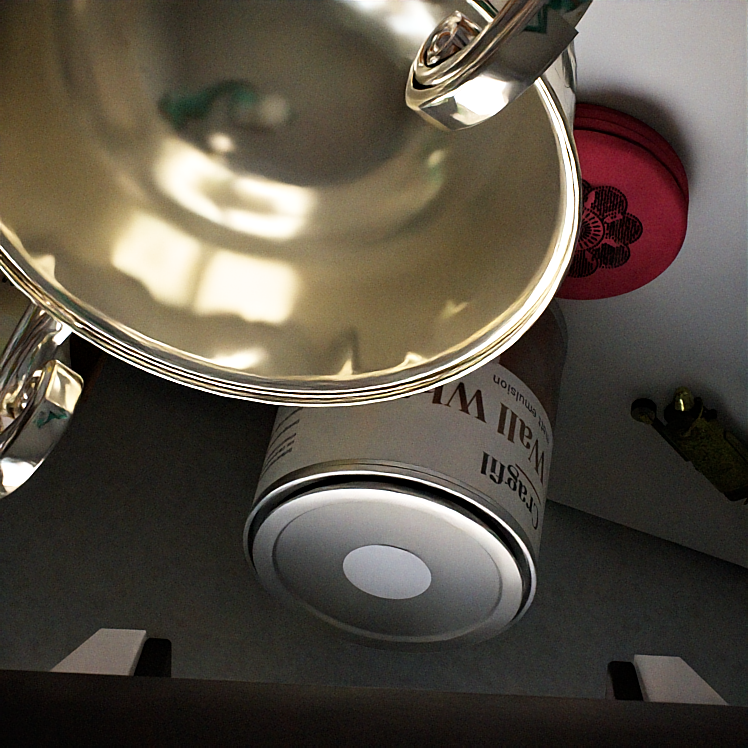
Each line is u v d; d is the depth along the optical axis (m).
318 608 0.653
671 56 0.585
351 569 0.629
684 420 0.699
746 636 0.790
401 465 0.592
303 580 0.641
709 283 0.659
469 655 0.738
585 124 0.596
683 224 0.613
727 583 0.805
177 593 0.712
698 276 0.657
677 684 0.125
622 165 0.596
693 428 0.702
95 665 0.124
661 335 0.684
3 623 0.680
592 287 0.642
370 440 0.599
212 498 0.745
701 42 0.578
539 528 0.628
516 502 0.609
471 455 0.603
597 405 0.721
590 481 0.759
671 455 0.737
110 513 0.725
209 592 0.717
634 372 0.703
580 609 0.770
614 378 0.707
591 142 0.593
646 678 0.126
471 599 0.631
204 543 0.731
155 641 0.131
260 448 0.769
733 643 0.786
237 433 0.770
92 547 0.713
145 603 0.705
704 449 0.711
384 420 0.605
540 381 0.650
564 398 0.722
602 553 0.793
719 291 0.661
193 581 0.718
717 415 0.713
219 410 0.774
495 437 0.614
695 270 0.655
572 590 0.775
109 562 0.711
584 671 0.751
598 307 0.679
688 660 0.772
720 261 0.650
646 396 0.712
